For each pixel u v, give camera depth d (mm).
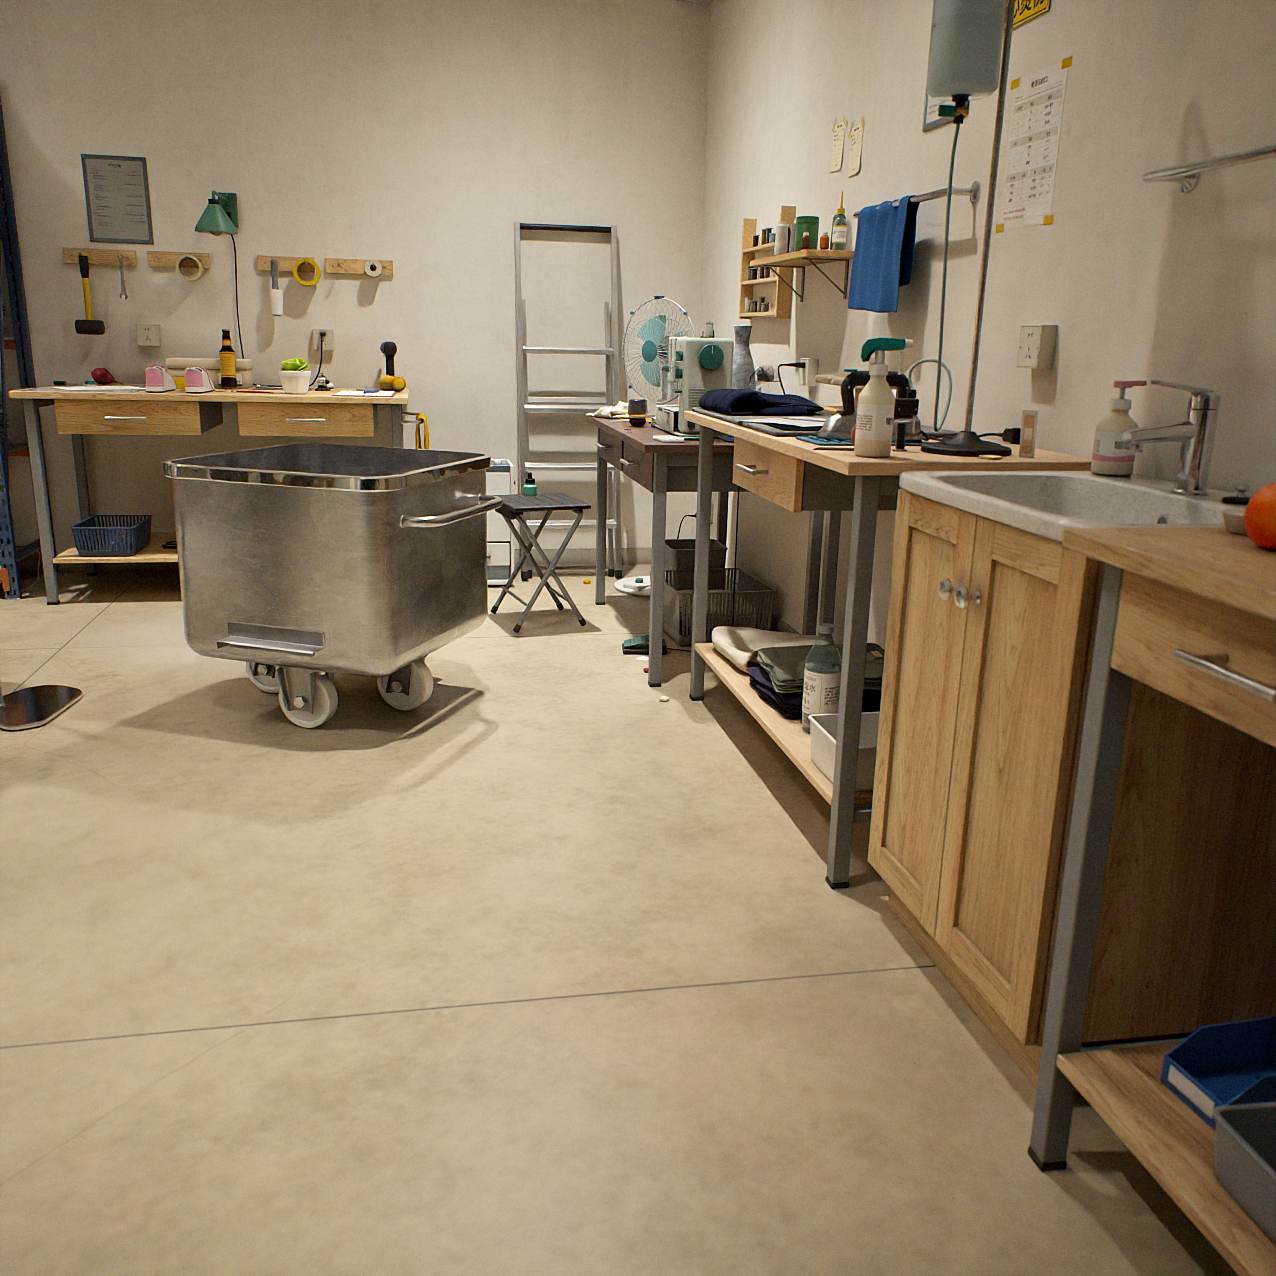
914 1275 1342
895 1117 1609
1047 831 1531
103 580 4799
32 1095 1617
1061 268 2266
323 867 2307
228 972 1929
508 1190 1456
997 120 2054
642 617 4393
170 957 1971
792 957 2014
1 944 2002
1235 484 1801
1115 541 1256
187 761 2847
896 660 2002
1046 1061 1491
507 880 2269
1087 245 2177
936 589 1857
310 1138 1541
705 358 3421
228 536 2923
